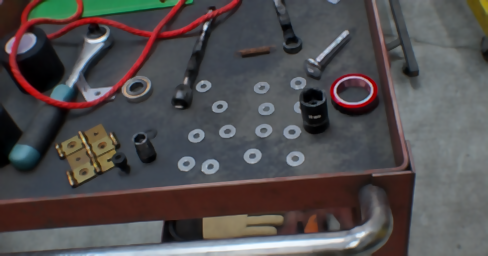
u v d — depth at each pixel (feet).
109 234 4.865
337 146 1.701
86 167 1.801
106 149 1.835
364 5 2.085
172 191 1.534
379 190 1.461
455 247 4.277
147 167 1.772
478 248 4.242
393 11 5.647
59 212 1.627
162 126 1.871
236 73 1.971
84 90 2.046
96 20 2.109
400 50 5.672
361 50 1.941
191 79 1.946
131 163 1.793
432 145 4.891
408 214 1.587
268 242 1.320
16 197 1.783
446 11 5.917
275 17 2.126
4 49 2.004
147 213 1.622
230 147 1.767
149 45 2.095
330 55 1.917
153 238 4.767
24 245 4.940
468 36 5.638
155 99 1.957
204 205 1.585
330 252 1.292
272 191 1.526
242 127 1.811
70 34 2.270
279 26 2.090
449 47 5.587
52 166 1.840
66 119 1.967
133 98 1.948
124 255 1.363
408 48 5.276
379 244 1.314
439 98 5.204
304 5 2.142
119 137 1.872
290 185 1.503
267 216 4.089
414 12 5.989
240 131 1.802
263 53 2.012
